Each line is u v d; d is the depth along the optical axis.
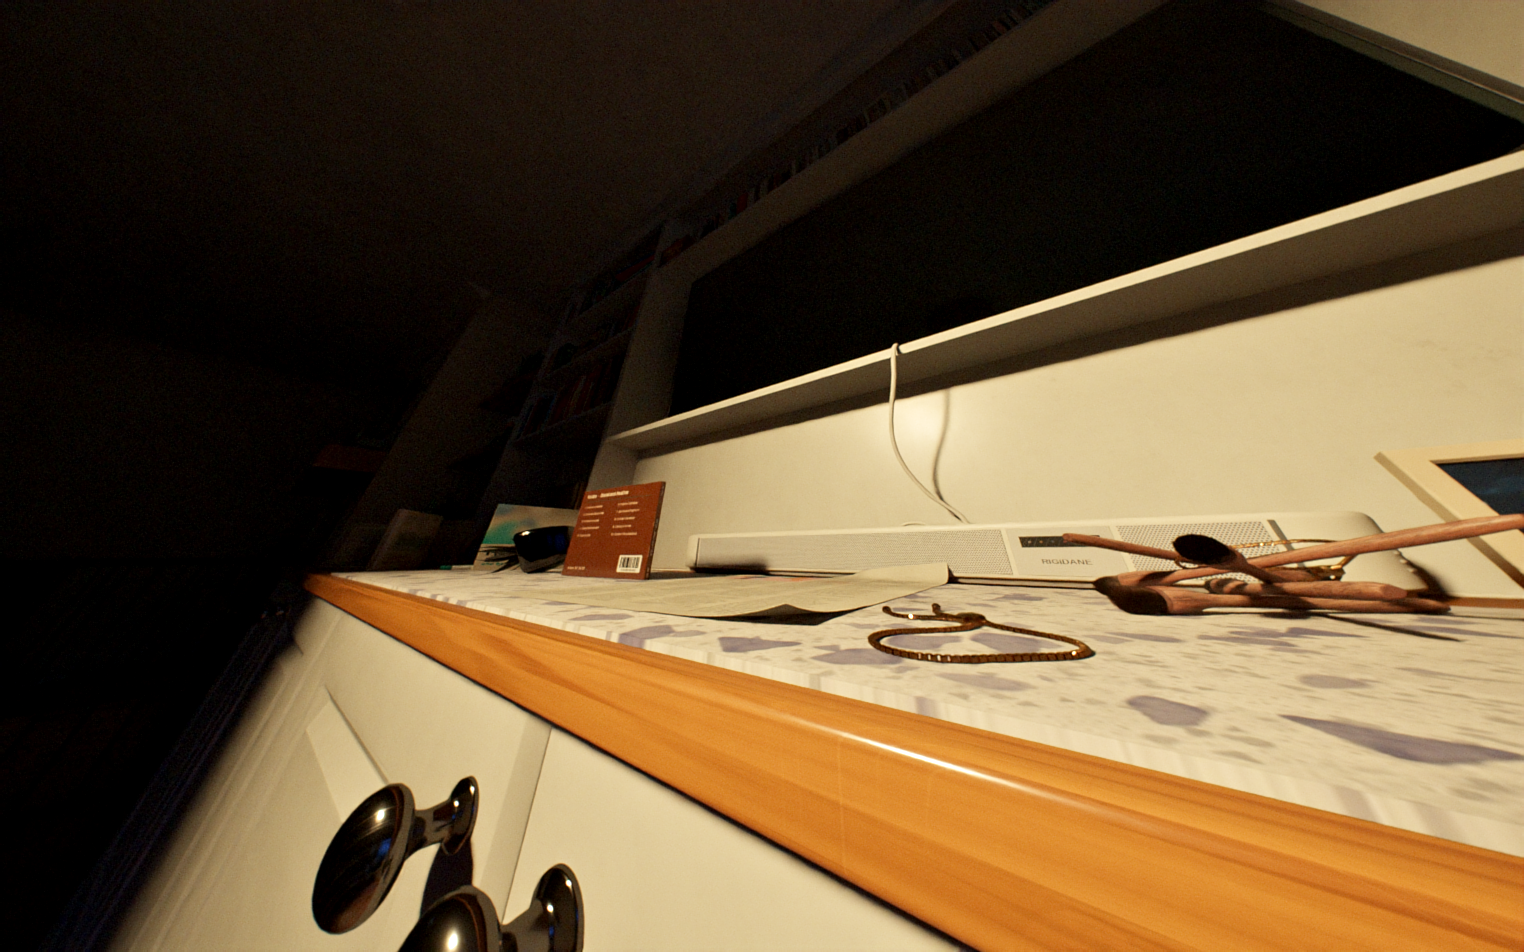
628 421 0.932
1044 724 0.055
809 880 0.066
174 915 0.272
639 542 0.363
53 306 2.020
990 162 0.638
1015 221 0.556
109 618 2.054
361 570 0.584
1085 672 0.078
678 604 0.178
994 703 0.062
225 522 2.429
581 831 0.098
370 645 0.269
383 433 1.807
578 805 0.103
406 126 1.166
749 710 0.069
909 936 0.057
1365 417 0.296
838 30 0.951
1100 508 0.367
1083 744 0.052
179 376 2.464
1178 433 0.357
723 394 0.804
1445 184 0.264
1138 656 0.091
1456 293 0.296
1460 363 0.281
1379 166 0.346
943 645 0.101
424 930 0.078
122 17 0.929
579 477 1.279
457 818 0.124
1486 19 0.356
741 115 1.136
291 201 1.415
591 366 1.297
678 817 0.085
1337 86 0.392
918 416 0.524
